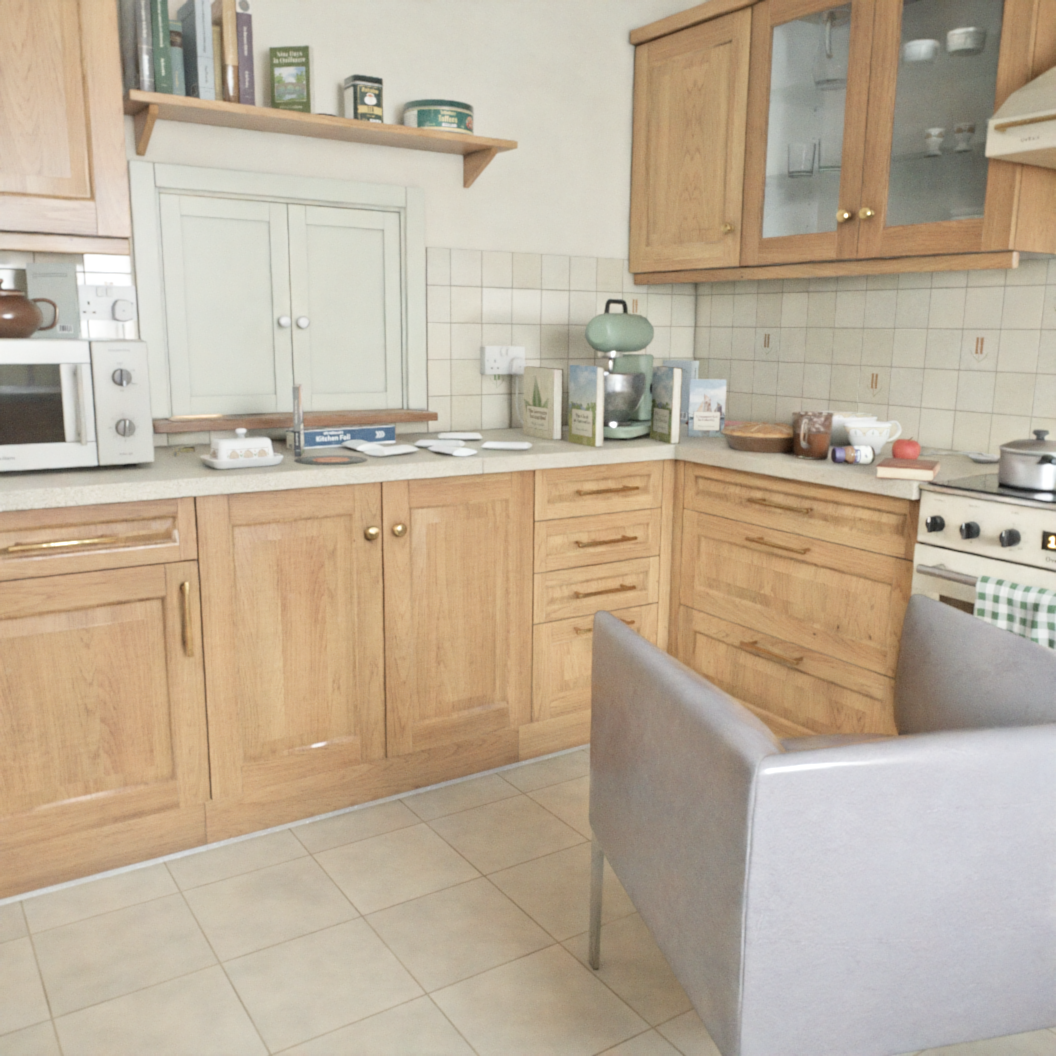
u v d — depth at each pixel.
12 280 2.408
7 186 2.107
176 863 2.324
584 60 3.186
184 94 2.409
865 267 2.630
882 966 1.275
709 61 2.999
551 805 2.630
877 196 2.552
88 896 2.186
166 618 2.179
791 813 1.209
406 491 2.447
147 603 2.157
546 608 2.745
